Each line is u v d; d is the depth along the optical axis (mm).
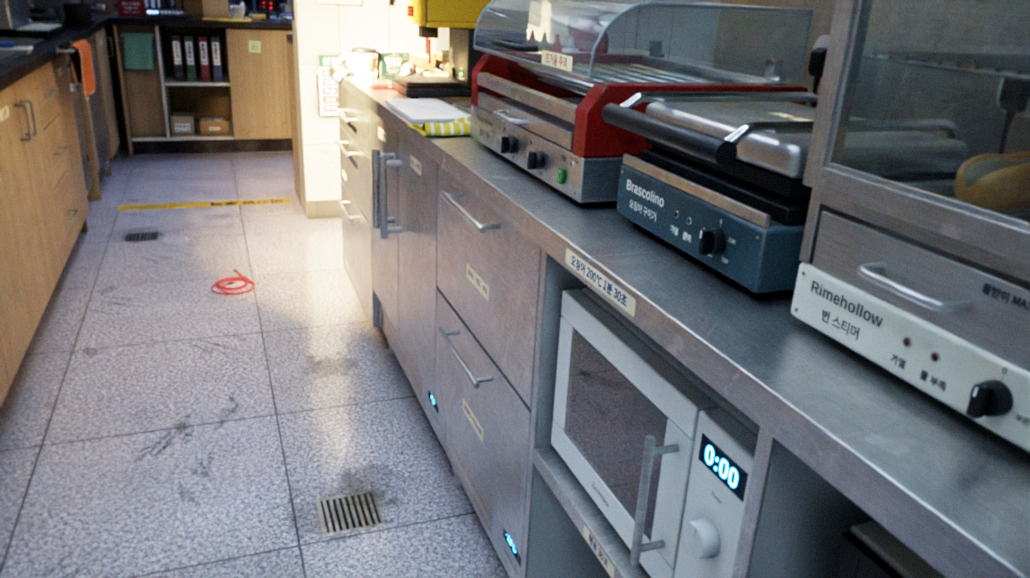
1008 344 594
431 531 1869
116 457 2087
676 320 825
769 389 690
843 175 715
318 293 3233
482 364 1542
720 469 845
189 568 1714
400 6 3991
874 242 706
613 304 953
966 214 601
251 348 2730
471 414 1642
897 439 620
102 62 4773
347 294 3238
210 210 4271
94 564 1711
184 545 1782
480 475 1619
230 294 3171
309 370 2600
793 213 856
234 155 5573
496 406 1481
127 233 3835
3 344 2170
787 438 671
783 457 735
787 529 775
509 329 1376
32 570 1685
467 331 1620
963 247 621
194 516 1878
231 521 1867
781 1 1638
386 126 2201
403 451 2180
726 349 763
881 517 579
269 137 5659
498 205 1315
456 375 1729
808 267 790
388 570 1739
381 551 1795
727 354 752
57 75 3301
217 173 5055
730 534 839
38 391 2387
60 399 2349
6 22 3422
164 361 2608
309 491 1991
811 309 789
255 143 5702
